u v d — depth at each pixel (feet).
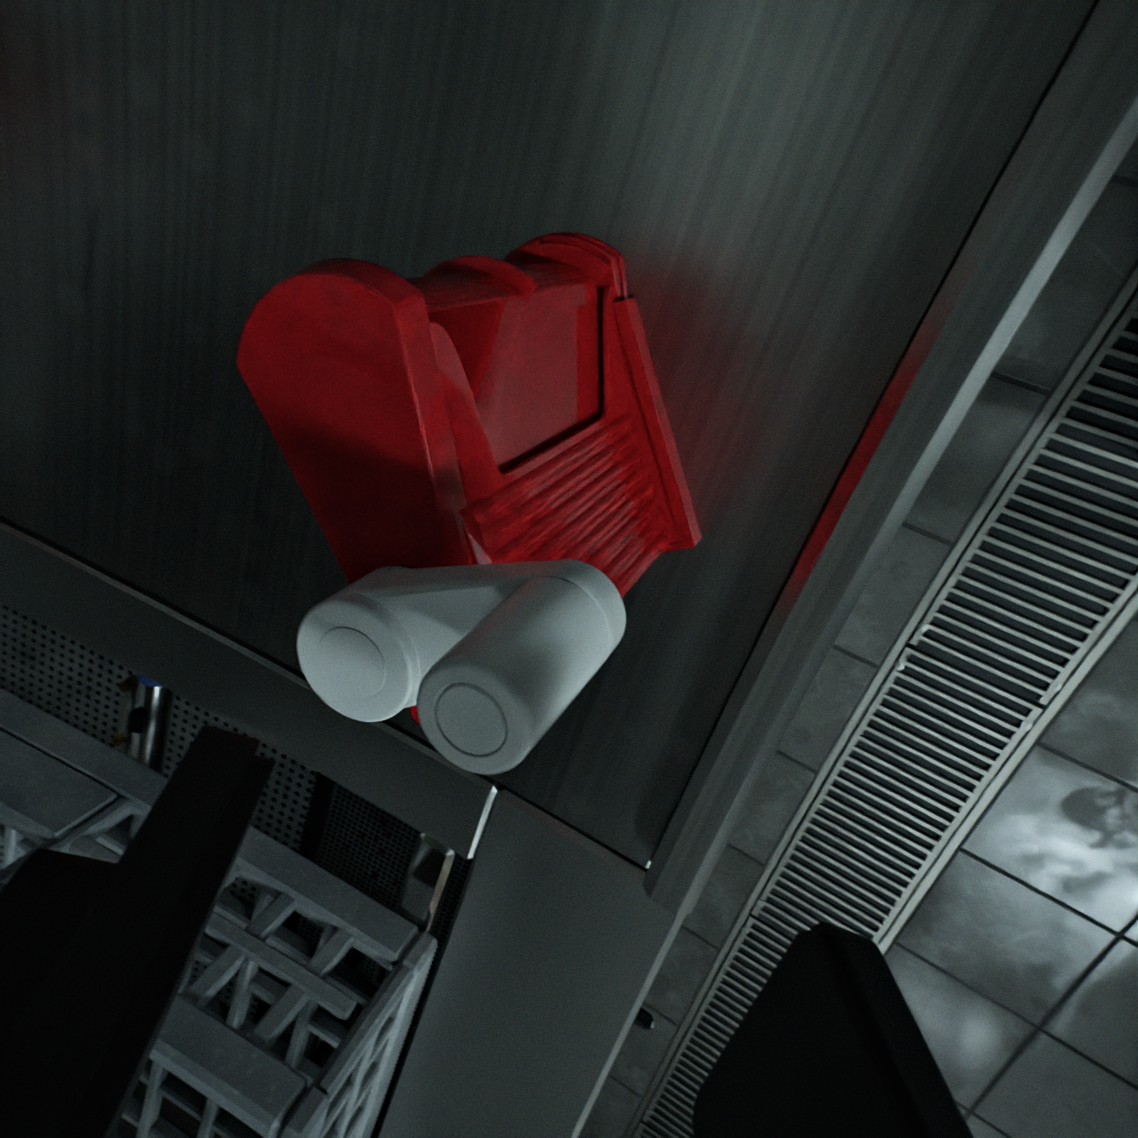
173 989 0.201
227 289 1.148
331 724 1.361
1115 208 3.122
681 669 1.091
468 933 1.405
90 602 1.460
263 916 1.382
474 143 0.961
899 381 0.837
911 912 4.351
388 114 0.987
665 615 1.073
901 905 4.355
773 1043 0.314
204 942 1.633
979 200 0.811
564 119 0.918
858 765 4.179
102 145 1.141
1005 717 3.856
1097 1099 4.330
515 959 1.384
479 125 0.953
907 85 0.803
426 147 0.983
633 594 1.080
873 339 0.878
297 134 1.036
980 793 4.004
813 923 4.604
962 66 0.786
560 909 1.313
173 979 0.199
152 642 1.442
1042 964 4.192
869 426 0.865
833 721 4.148
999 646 3.758
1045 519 3.525
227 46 1.032
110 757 1.542
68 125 1.149
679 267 0.923
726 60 0.847
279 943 1.532
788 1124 0.295
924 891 4.283
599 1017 1.356
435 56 0.947
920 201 0.827
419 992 1.468
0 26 1.135
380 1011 1.310
